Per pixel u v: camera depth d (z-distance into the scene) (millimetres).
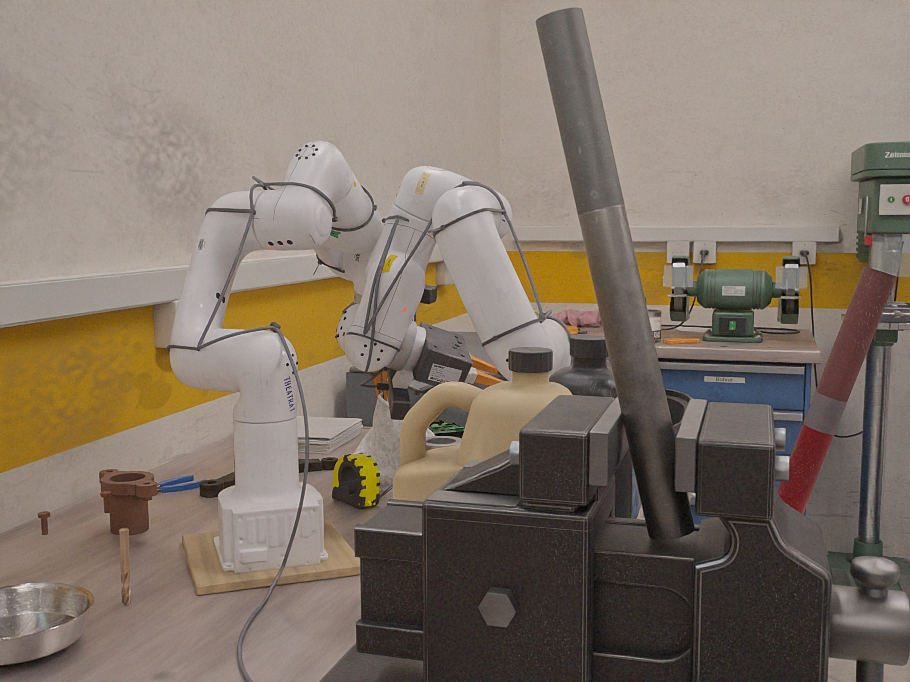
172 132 1809
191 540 1334
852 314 1072
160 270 1721
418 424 1069
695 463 654
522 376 1030
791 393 3298
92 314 1608
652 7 3843
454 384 1061
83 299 1523
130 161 1692
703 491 654
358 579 1223
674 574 696
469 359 1465
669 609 710
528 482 687
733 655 676
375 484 1519
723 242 3874
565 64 698
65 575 1243
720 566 671
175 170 1822
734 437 655
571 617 697
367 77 2691
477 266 1268
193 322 1285
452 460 1051
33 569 1265
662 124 3885
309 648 1030
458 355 1462
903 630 674
